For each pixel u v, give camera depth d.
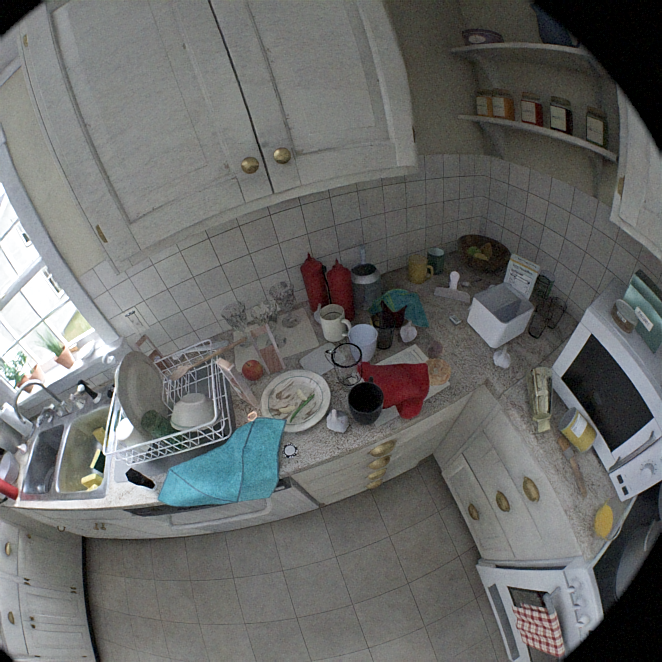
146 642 0.629
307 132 0.367
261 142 0.362
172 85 0.246
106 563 1.065
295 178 0.424
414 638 0.535
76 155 0.262
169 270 0.789
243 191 0.419
